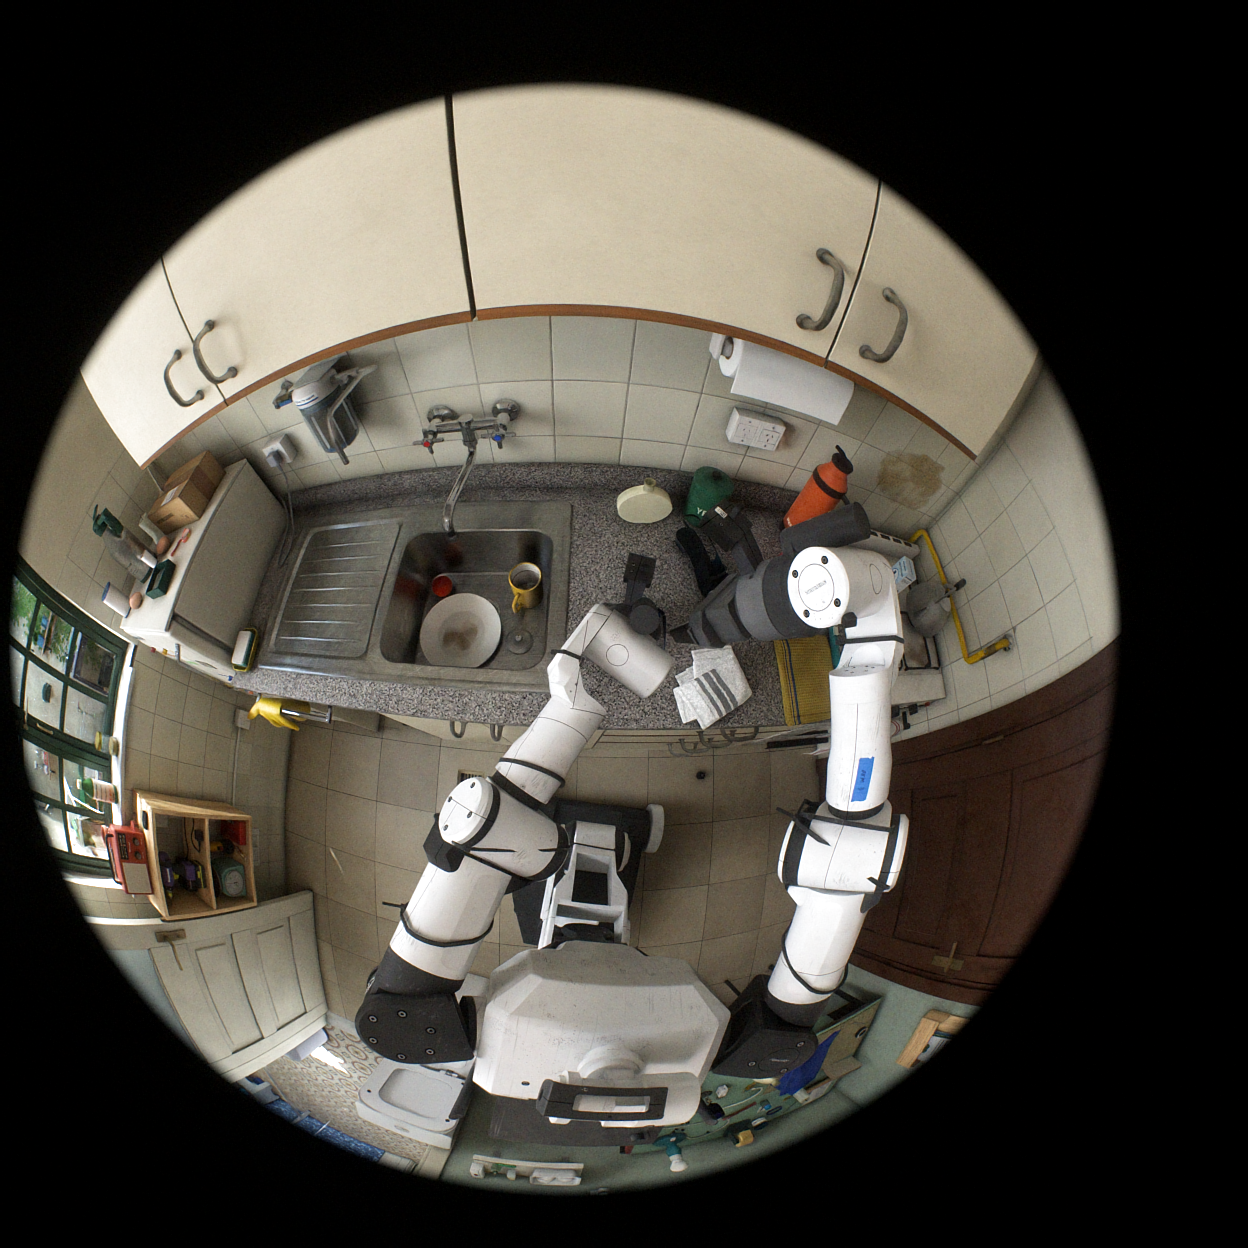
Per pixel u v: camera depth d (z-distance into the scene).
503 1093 0.134
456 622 0.926
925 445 0.499
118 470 0.337
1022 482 0.266
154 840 0.406
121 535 0.362
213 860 0.731
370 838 1.345
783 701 0.672
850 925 0.188
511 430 0.732
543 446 0.778
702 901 1.238
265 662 0.710
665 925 1.204
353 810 1.390
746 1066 0.135
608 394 0.632
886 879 0.169
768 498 0.831
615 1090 0.096
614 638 0.431
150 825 0.418
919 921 0.474
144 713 0.584
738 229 0.134
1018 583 0.367
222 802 0.923
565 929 0.551
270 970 0.666
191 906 0.459
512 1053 0.172
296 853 1.275
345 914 1.177
